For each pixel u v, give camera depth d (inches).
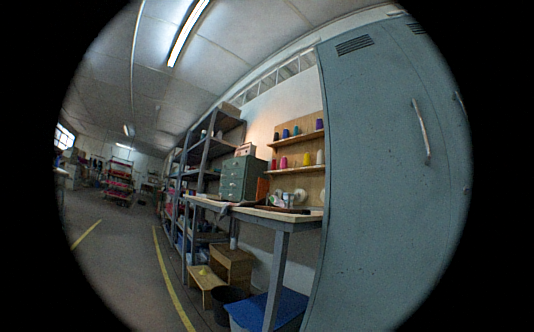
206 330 20.49
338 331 10.14
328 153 20.35
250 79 87.46
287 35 60.55
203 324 22.59
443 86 7.30
